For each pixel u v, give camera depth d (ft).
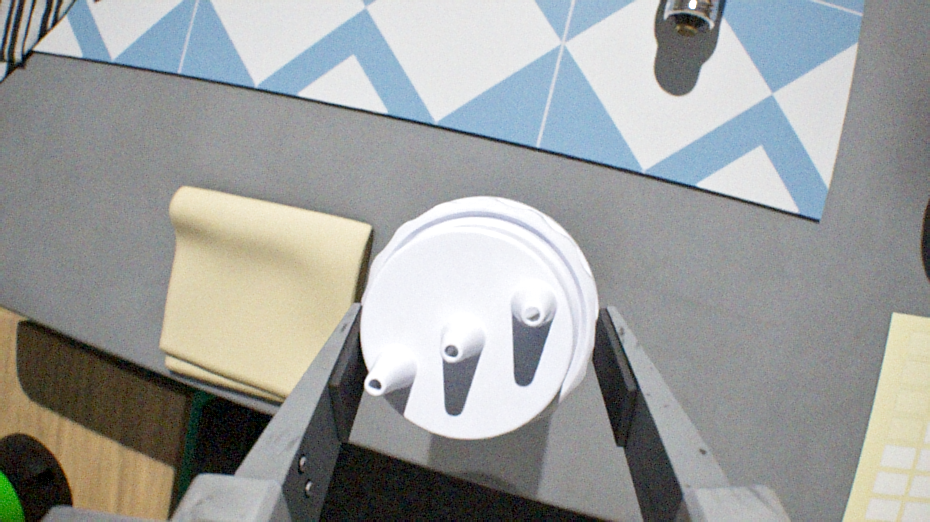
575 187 0.935
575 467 0.957
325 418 0.336
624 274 0.928
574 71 0.919
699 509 0.229
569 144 0.926
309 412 0.310
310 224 0.977
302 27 0.995
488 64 0.942
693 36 0.883
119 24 1.063
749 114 0.875
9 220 1.145
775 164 0.871
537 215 0.448
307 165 1.012
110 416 1.834
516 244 0.378
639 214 0.919
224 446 2.790
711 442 0.916
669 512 0.267
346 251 0.962
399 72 0.969
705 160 0.891
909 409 0.852
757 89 0.870
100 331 1.110
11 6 1.099
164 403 1.790
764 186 0.876
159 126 1.062
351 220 0.988
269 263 1.005
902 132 0.836
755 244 0.890
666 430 0.292
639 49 0.899
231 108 1.033
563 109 0.925
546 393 0.379
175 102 1.054
